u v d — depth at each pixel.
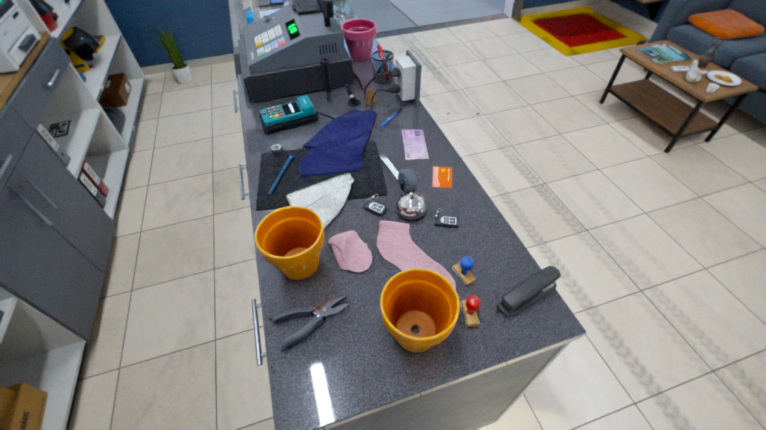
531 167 2.445
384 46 3.687
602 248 1.999
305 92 1.362
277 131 1.219
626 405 1.484
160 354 1.657
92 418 1.488
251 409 1.499
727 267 1.905
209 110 2.973
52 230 1.557
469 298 0.730
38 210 1.506
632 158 2.487
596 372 1.571
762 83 2.422
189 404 1.516
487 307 0.785
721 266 1.909
